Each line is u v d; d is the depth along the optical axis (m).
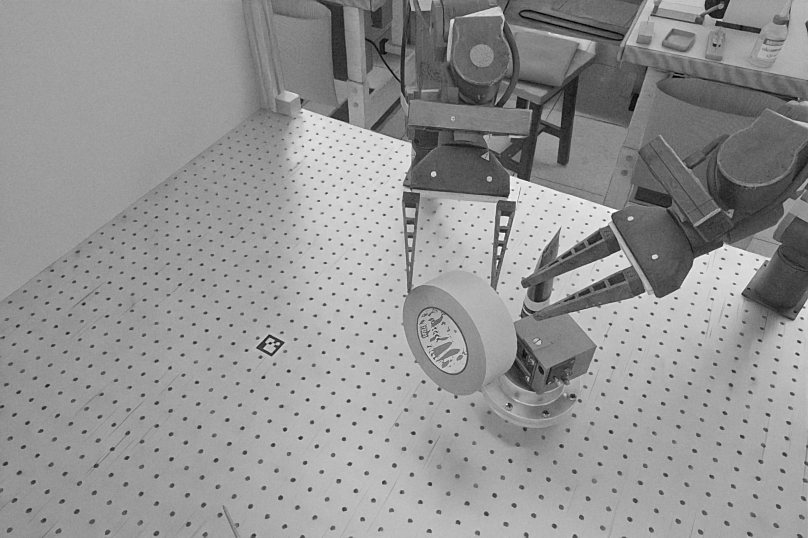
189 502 0.730
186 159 1.186
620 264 1.010
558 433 0.796
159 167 1.132
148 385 0.842
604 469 0.762
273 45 1.234
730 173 0.529
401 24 2.874
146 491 0.739
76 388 0.838
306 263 1.006
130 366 0.867
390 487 0.744
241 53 1.218
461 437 0.791
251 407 0.819
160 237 1.047
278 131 1.271
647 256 0.595
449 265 1.005
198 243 1.037
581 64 2.048
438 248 1.033
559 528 0.712
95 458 0.768
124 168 1.062
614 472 0.760
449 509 0.726
